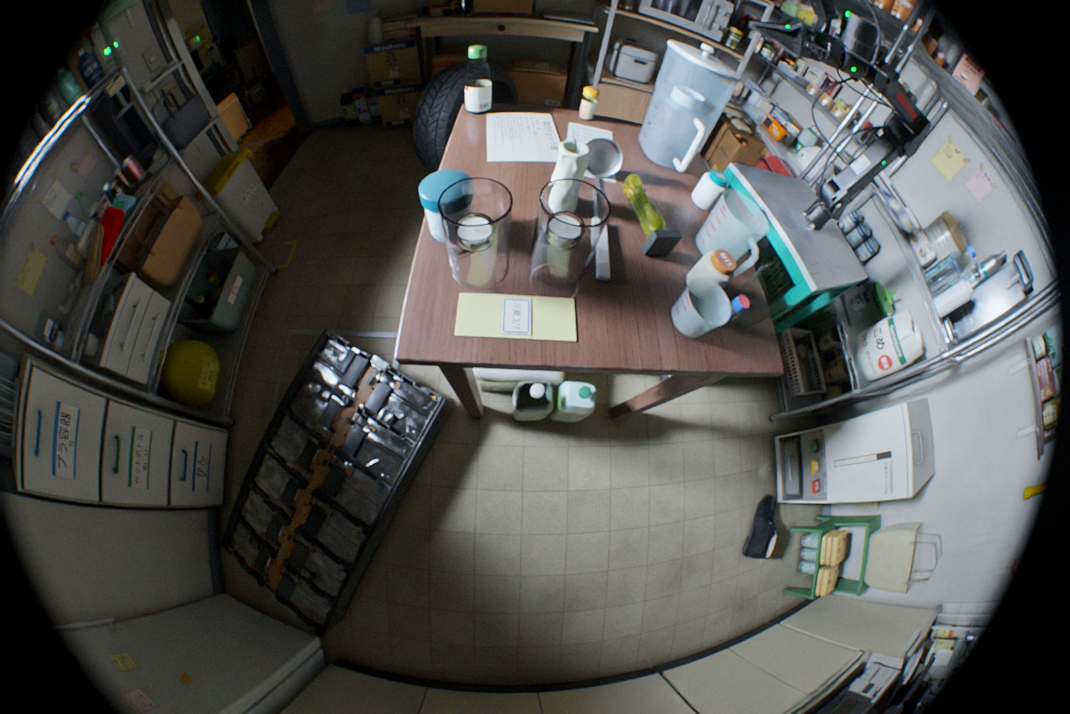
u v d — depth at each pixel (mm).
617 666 703
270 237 1259
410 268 1217
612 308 400
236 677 243
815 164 708
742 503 946
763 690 327
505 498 936
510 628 766
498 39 1218
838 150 560
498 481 955
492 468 968
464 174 358
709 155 1481
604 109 1324
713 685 458
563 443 1012
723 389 1115
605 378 1102
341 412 859
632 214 470
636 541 897
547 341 378
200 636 298
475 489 940
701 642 724
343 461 829
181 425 628
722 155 1352
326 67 1205
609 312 398
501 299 392
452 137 524
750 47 726
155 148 403
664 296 415
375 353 1079
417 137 1028
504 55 1328
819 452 769
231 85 1401
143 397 464
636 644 741
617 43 1005
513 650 731
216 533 729
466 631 751
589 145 469
